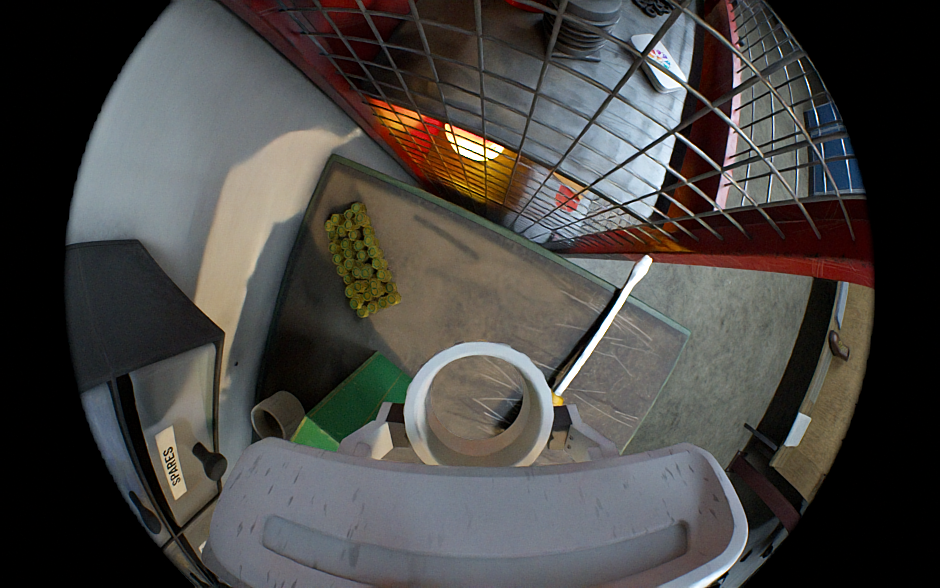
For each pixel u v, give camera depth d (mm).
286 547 60
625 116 319
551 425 131
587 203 736
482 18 317
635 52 94
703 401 1315
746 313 1256
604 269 1294
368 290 390
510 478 95
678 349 380
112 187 92
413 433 131
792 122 1076
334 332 407
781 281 1216
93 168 56
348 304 402
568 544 67
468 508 84
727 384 1297
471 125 333
